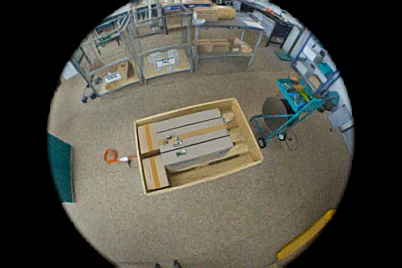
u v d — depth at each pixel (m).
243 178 1.472
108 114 1.716
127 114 1.724
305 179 1.473
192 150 1.053
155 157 1.198
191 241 1.177
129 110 1.750
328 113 1.995
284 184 1.449
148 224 1.220
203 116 1.174
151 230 1.195
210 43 1.814
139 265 0.988
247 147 1.467
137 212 1.261
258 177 1.481
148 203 1.314
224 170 1.359
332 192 1.380
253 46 2.617
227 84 2.007
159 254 1.084
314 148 1.663
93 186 1.312
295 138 1.708
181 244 1.156
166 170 1.221
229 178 1.468
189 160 1.083
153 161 1.182
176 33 2.692
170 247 1.132
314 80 2.010
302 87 0.979
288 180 1.469
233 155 1.574
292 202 1.356
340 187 1.403
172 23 2.512
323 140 1.731
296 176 1.490
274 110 1.290
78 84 1.991
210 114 1.185
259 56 2.445
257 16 2.969
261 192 1.412
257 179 1.471
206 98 1.873
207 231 1.230
